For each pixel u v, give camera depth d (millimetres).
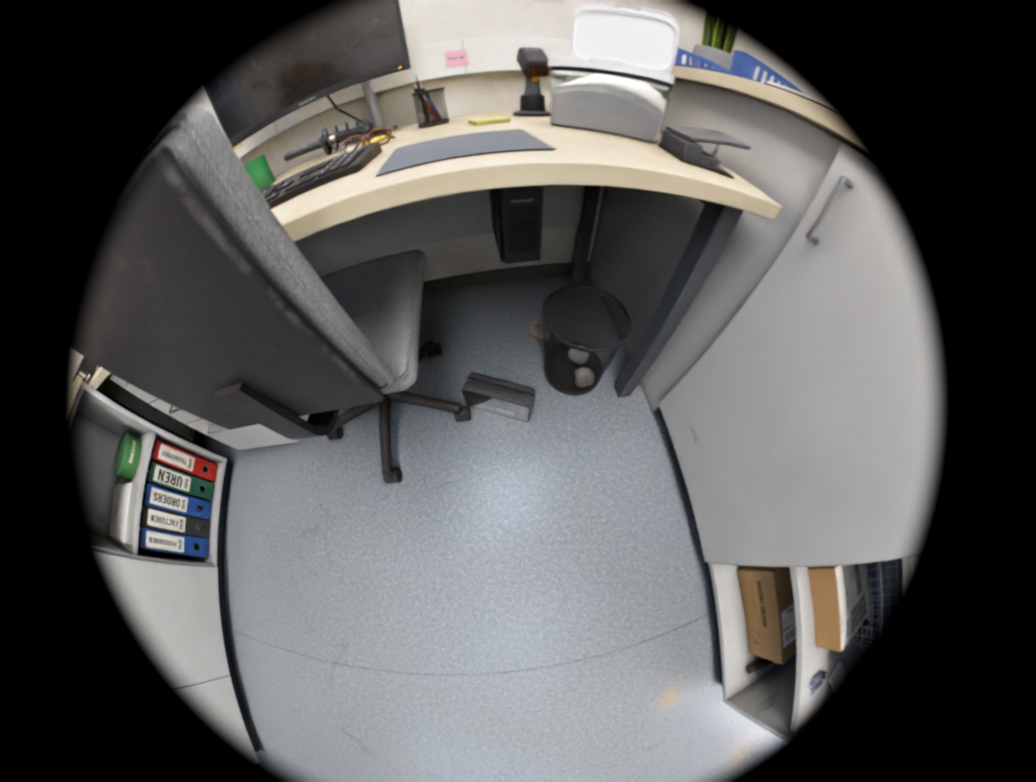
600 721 430
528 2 215
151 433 436
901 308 92
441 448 853
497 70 401
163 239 72
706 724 346
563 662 542
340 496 786
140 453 400
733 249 385
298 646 533
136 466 374
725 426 499
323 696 451
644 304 793
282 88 227
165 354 158
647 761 314
